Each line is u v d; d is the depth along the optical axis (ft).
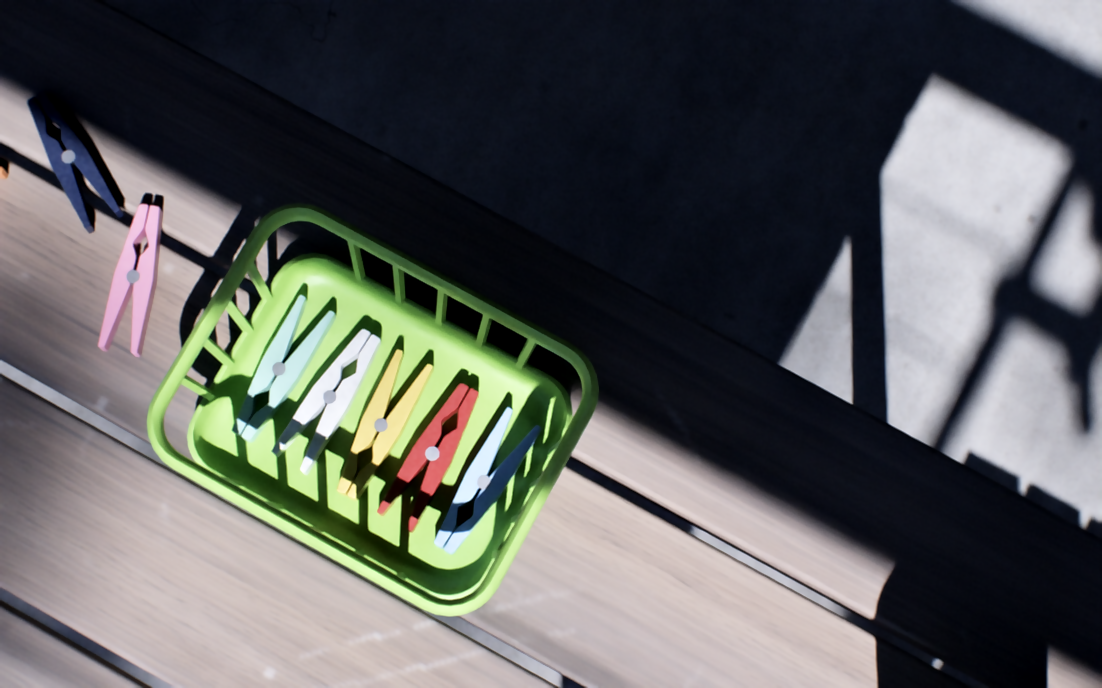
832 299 5.434
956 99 5.568
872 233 5.477
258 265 2.960
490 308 2.704
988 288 5.451
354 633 2.845
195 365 2.925
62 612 2.842
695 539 2.887
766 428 2.924
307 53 5.553
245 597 2.853
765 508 2.898
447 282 2.708
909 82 5.576
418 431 2.902
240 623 2.845
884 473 2.913
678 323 2.955
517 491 2.882
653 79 5.560
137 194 2.979
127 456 2.893
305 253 2.965
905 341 5.413
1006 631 2.867
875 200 5.498
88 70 3.020
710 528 2.896
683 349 2.947
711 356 2.945
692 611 2.863
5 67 3.018
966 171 5.523
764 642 2.856
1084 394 5.393
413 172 2.997
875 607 2.871
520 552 2.876
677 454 2.912
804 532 2.892
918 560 2.887
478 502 2.843
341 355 2.884
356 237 2.723
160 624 2.842
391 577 2.623
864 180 5.510
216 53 5.547
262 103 3.014
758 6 5.614
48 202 2.973
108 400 2.910
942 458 2.920
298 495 2.877
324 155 2.999
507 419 2.870
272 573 2.861
